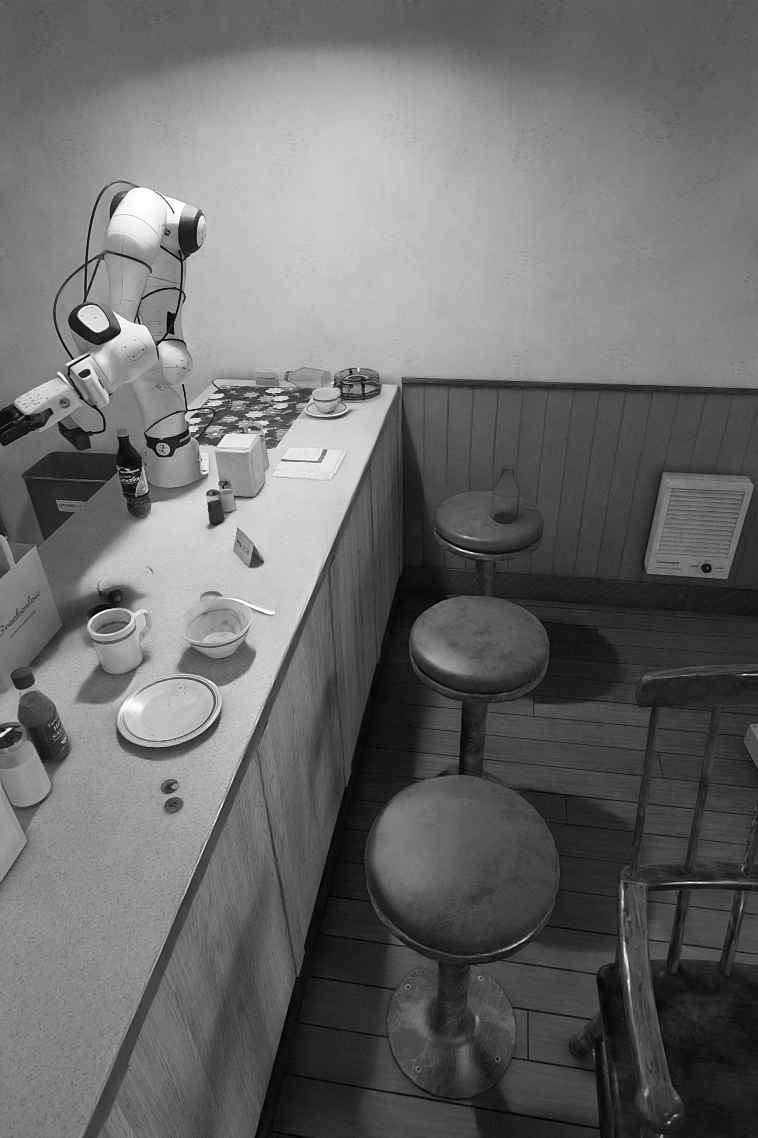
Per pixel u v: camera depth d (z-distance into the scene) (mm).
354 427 2298
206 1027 1090
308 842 1691
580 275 2338
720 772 2262
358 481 1985
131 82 2240
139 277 1552
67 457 2992
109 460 2967
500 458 2731
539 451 2690
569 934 1840
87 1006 844
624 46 1997
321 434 2256
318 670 1670
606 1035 1253
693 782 2233
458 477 2803
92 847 1025
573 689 2592
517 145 2168
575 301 2384
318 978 1762
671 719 2458
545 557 2936
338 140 2237
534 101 2101
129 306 1576
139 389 1863
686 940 1818
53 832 1048
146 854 1014
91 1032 820
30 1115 752
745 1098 1174
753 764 2286
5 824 976
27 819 1068
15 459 3095
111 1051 803
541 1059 1602
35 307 2700
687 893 1268
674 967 1327
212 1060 1127
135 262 1524
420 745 2387
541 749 2360
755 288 2276
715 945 1806
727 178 2127
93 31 2181
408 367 2598
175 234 1648
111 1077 792
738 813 2134
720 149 2091
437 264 2390
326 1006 1707
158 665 1353
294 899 1563
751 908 1885
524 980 1746
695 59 1987
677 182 2154
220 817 1081
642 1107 969
